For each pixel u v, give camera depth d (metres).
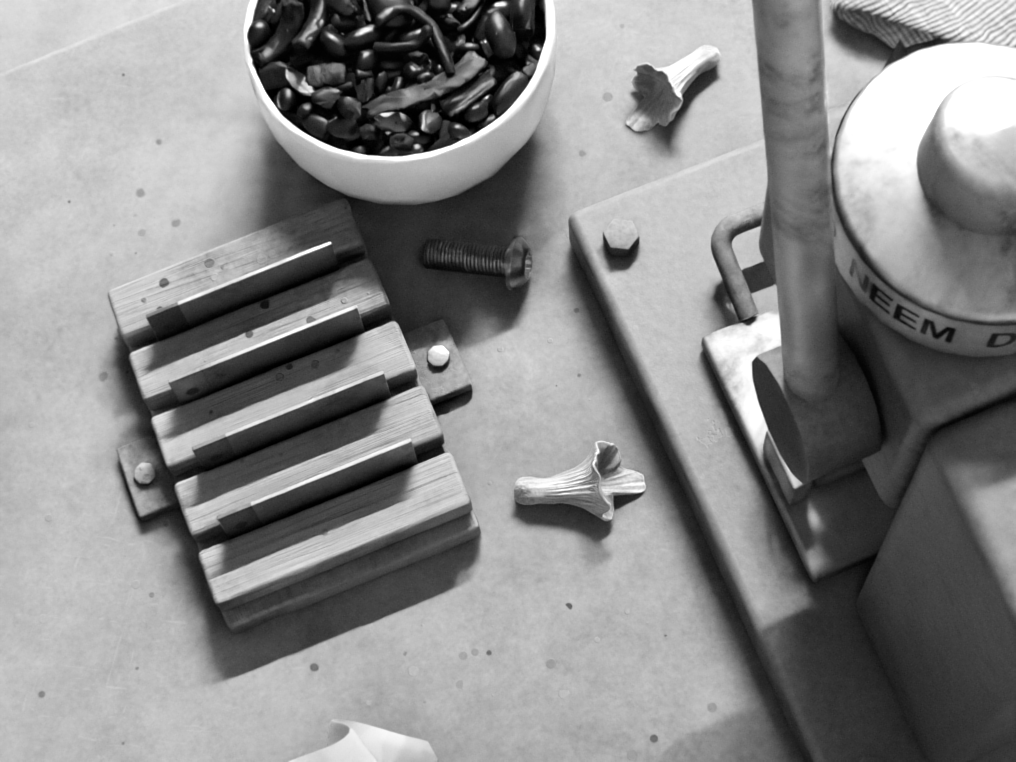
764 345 0.707
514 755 0.690
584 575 0.712
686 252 0.732
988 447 0.512
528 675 0.700
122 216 0.775
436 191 0.734
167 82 0.796
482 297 0.754
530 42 0.741
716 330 0.720
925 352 0.523
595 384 0.738
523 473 0.727
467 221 0.766
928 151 0.494
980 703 0.559
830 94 0.778
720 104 0.779
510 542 0.718
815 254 0.491
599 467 0.718
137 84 0.796
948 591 0.549
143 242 0.770
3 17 1.803
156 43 0.803
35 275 0.767
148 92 0.795
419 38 0.715
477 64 0.717
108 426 0.743
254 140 0.784
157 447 0.732
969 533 0.509
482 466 0.729
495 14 0.717
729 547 0.690
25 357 0.755
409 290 0.756
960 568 0.528
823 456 0.546
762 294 0.724
